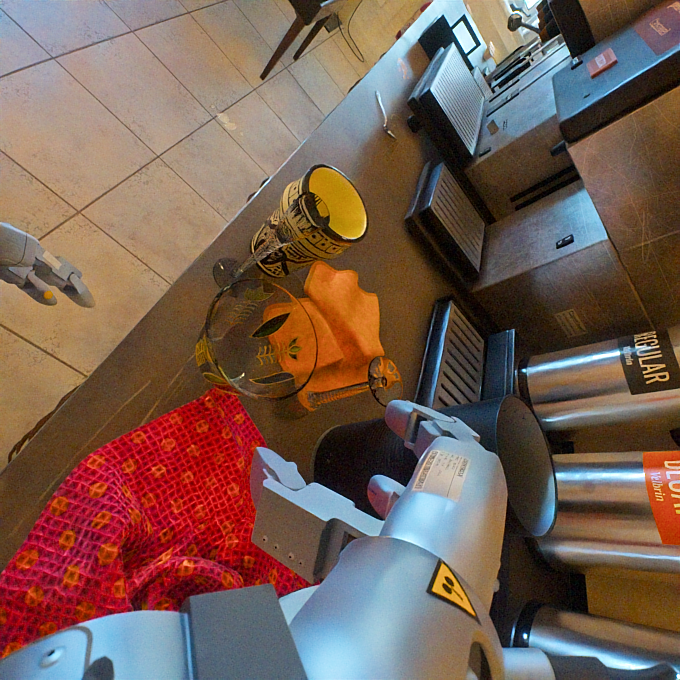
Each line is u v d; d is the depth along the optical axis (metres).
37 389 0.949
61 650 0.060
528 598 0.425
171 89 1.514
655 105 0.424
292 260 0.373
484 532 0.122
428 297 0.645
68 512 0.230
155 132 1.404
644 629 0.343
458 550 0.115
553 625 0.373
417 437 0.220
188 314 0.332
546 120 0.699
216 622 0.070
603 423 0.503
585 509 0.409
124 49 1.414
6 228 0.364
